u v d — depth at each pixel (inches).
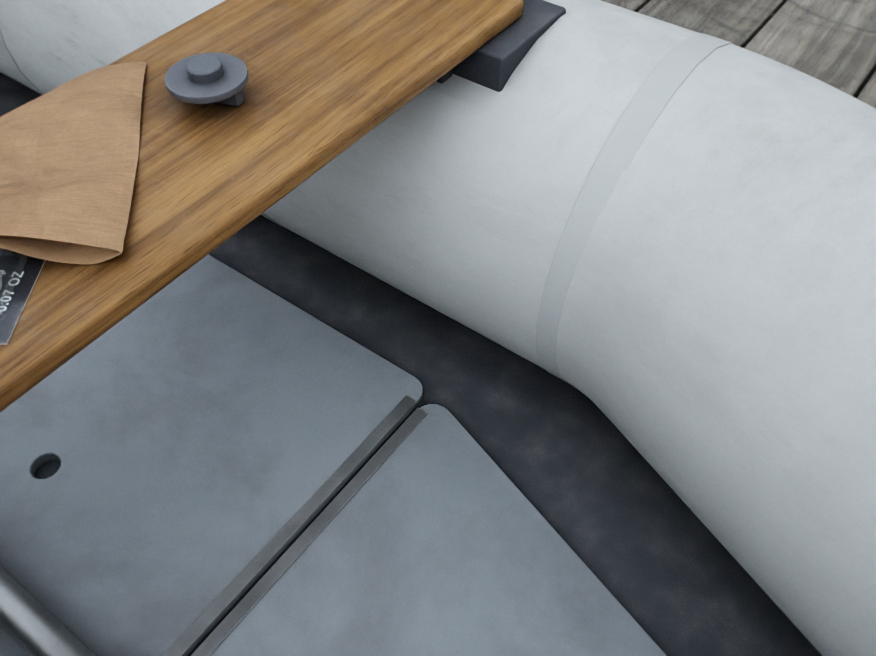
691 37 26.63
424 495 29.39
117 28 33.41
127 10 32.96
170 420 31.56
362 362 33.40
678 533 28.90
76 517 28.86
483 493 29.44
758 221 21.65
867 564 18.72
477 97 26.35
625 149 24.29
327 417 31.63
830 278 20.12
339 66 23.64
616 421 27.00
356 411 31.81
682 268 22.56
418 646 25.87
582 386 28.17
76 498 29.36
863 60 49.94
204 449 30.69
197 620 26.38
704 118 23.85
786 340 20.30
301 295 36.52
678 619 26.89
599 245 24.53
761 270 21.10
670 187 23.37
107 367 33.27
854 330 19.36
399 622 26.38
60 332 17.02
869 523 18.54
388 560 27.77
